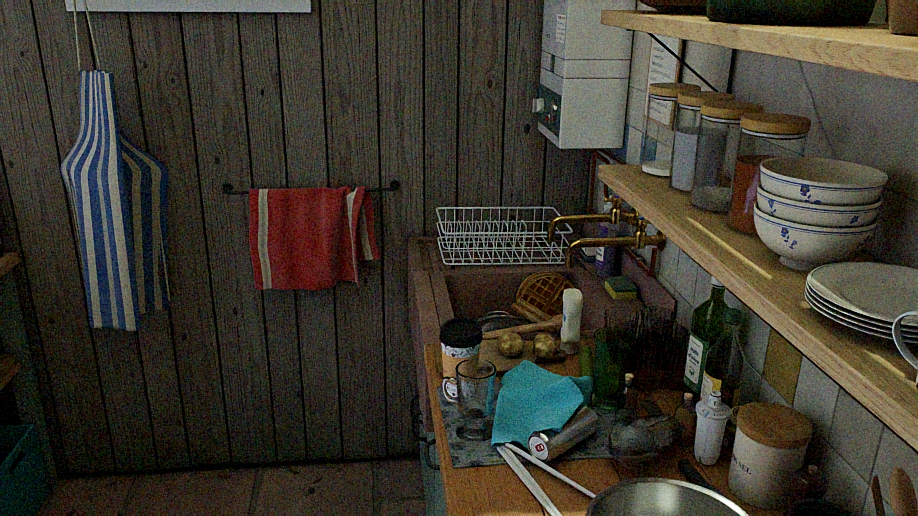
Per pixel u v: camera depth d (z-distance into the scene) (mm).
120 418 2635
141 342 2542
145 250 2413
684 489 1096
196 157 2353
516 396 1502
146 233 2396
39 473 2537
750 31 906
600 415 1468
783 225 978
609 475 1295
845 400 1157
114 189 2196
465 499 1232
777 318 900
